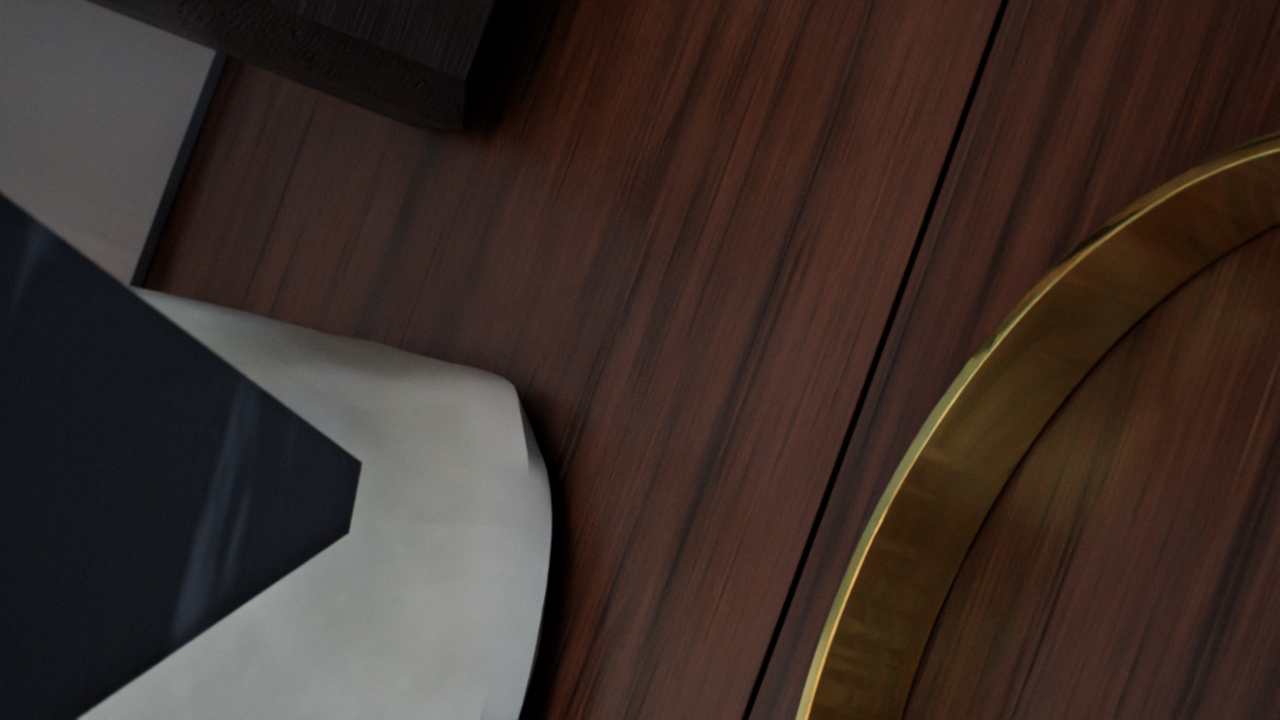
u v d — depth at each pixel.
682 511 0.201
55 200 0.293
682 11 0.224
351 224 0.262
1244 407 0.158
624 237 0.220
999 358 0.167
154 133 0.296
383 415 0.214
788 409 0.195
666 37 0.224
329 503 0.060
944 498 0.172
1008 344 0.167
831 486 0.188
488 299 0.235
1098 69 0.178
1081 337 0.167
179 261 0.294
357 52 0.233
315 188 0.271
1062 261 0.164
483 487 0.211
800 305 0.197
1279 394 0.156
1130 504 0.163
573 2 0.239
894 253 0.190
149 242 0.299
